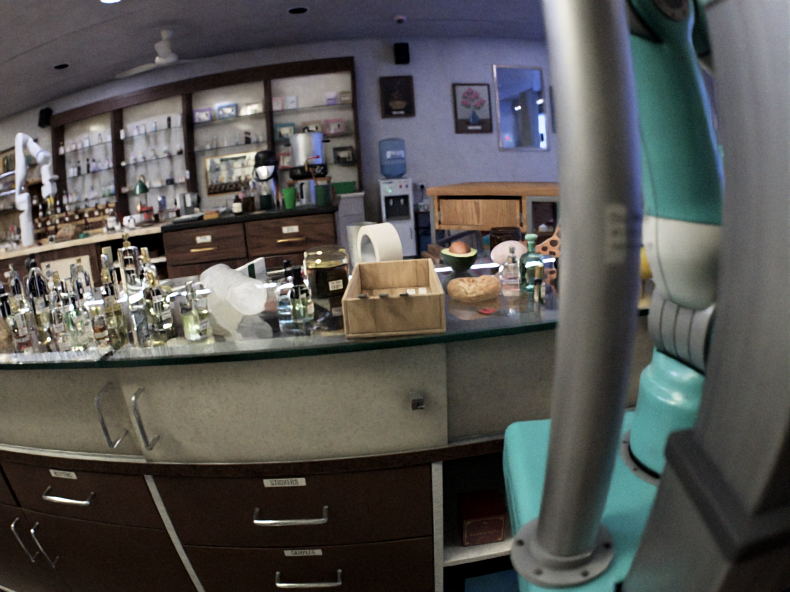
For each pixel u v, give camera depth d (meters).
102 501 0.690
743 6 0.132
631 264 0.239
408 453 0.709
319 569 0.763
